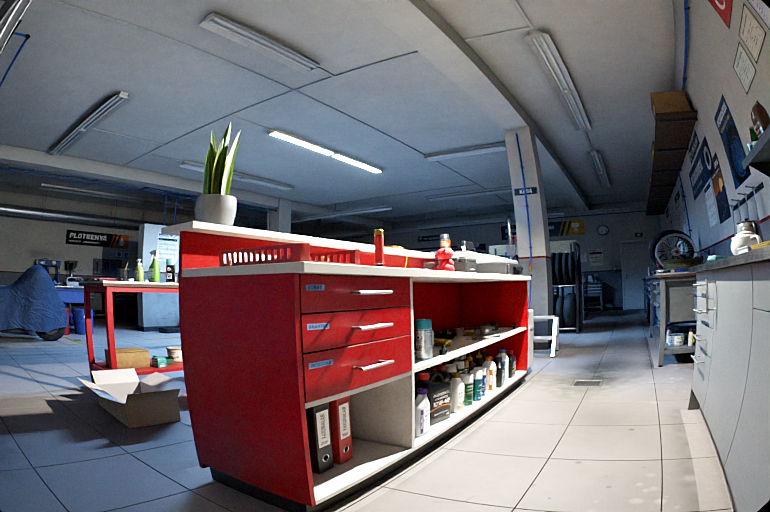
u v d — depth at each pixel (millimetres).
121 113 4054
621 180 7536
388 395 1475
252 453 1059
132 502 902
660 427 1461
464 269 2427
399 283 1414
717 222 3010
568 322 5459
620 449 1314
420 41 2776
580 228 10122
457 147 5988
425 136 5533
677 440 1261
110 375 2075
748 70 1320
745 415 703
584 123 4651
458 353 1805
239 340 1103
